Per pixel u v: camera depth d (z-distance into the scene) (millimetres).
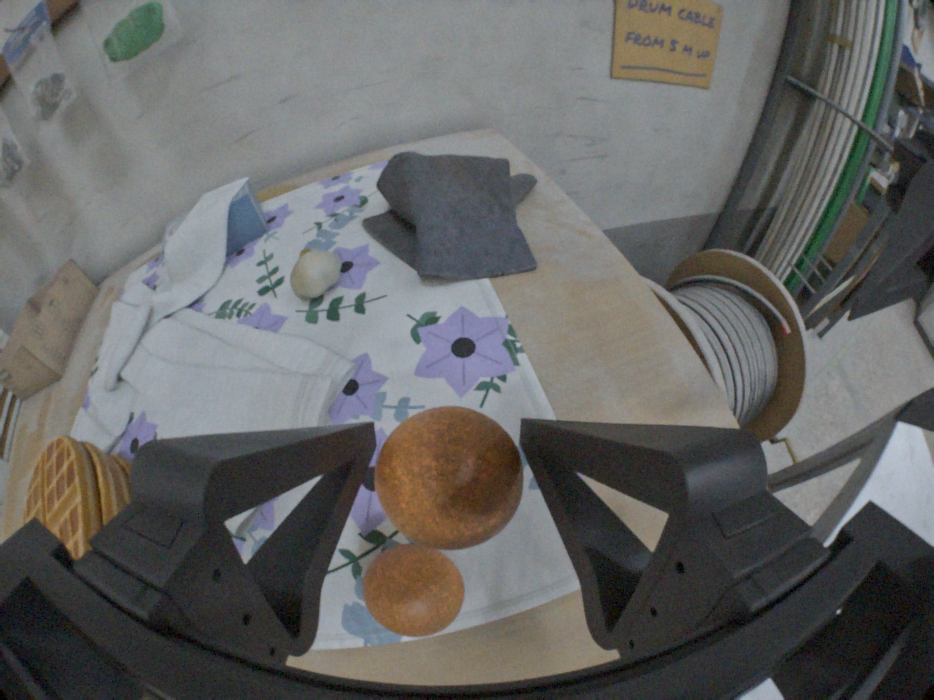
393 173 262
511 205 298
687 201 749
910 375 783
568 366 220
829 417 830
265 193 408
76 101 141
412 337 241
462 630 135
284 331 253
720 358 527
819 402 877
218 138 335
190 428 200
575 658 119
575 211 318
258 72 286
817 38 250
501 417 203
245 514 160
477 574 152
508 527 166
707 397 197
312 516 70
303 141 402
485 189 293
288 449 56
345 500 80
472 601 144
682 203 752
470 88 413
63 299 263
